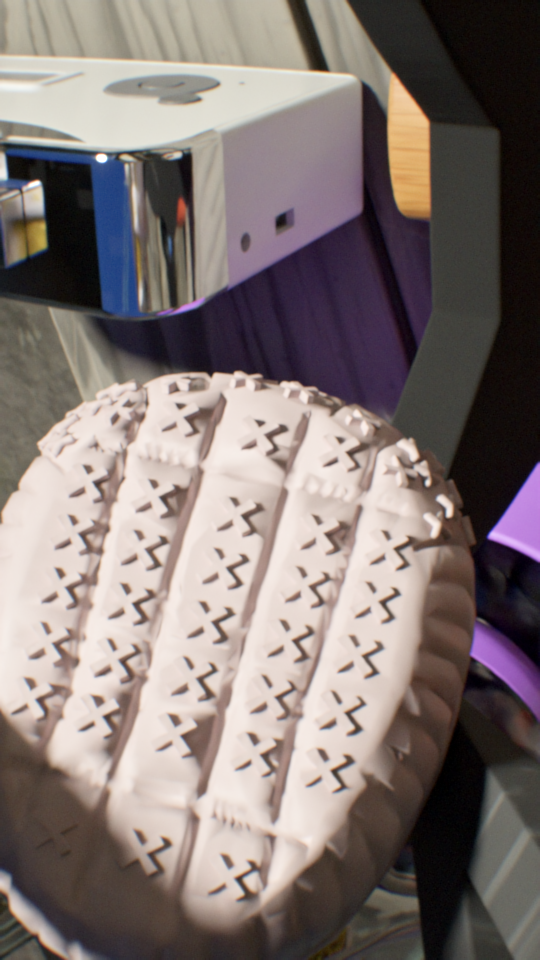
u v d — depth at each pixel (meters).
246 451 0.117
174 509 0.114
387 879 0.136
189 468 0.116
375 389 0.329
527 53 0.162
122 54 0.325
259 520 0.113
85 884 0.101
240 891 0.099
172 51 0.317
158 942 0.099
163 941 0.099
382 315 0.319
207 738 0.106
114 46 0.325
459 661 0.115
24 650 0.108
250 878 0.100
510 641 0.232
